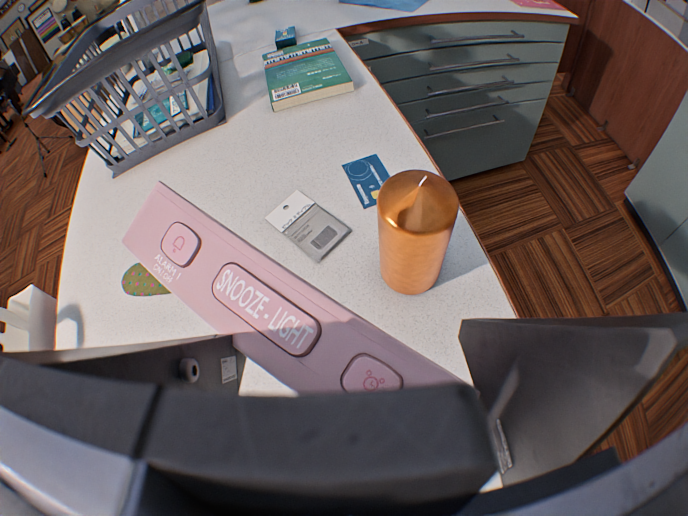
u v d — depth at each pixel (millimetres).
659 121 1143
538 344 65
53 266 1639
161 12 2234
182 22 340
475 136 1208
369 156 476
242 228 444
